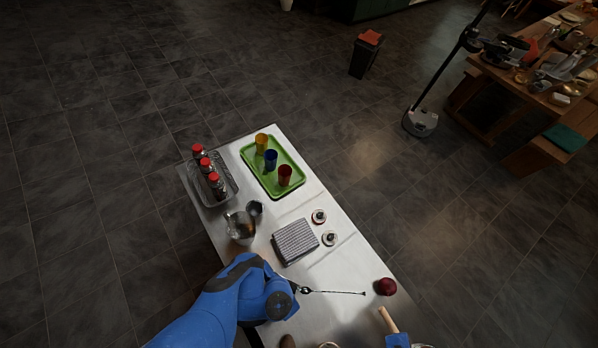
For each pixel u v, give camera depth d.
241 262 0.605
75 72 2.432
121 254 1.639
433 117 2.609
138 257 1.643
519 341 1.712
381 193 2.187
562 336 1.776
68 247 1.625
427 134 2.591
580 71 2.108
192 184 1.134
